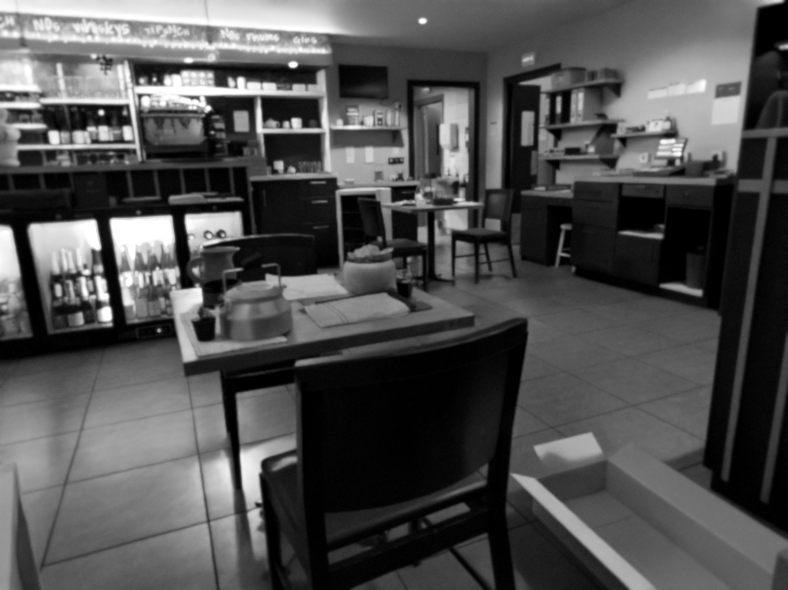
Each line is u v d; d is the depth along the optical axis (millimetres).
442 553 1569
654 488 1633
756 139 1531
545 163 8843
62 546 1645
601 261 4737
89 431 2367
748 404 1649
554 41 5741
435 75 6653
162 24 4950
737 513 1457
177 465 2075
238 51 5187
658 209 4676
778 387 1559
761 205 1529
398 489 915
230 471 2023
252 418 2443
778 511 1621
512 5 4789
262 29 5299
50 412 2566
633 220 4586
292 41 5435
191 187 4009
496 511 1104
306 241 2207
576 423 2307
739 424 1684
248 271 2186
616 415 2367
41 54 4707
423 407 866
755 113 3440
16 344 3313
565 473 1755
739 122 4044
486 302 4299
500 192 5158
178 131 5373
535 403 2506
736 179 3522
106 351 3409
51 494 1913
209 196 3931
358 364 792
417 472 916
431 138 9278
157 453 2167
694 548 1505
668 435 2185
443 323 1315
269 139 6019
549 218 5500
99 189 3471
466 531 1082
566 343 3299
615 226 4541
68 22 4666
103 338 3505
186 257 3583
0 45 4456
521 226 5897
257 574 1508
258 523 1724
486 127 7097
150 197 3883
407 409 855
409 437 878
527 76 6199
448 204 4563
